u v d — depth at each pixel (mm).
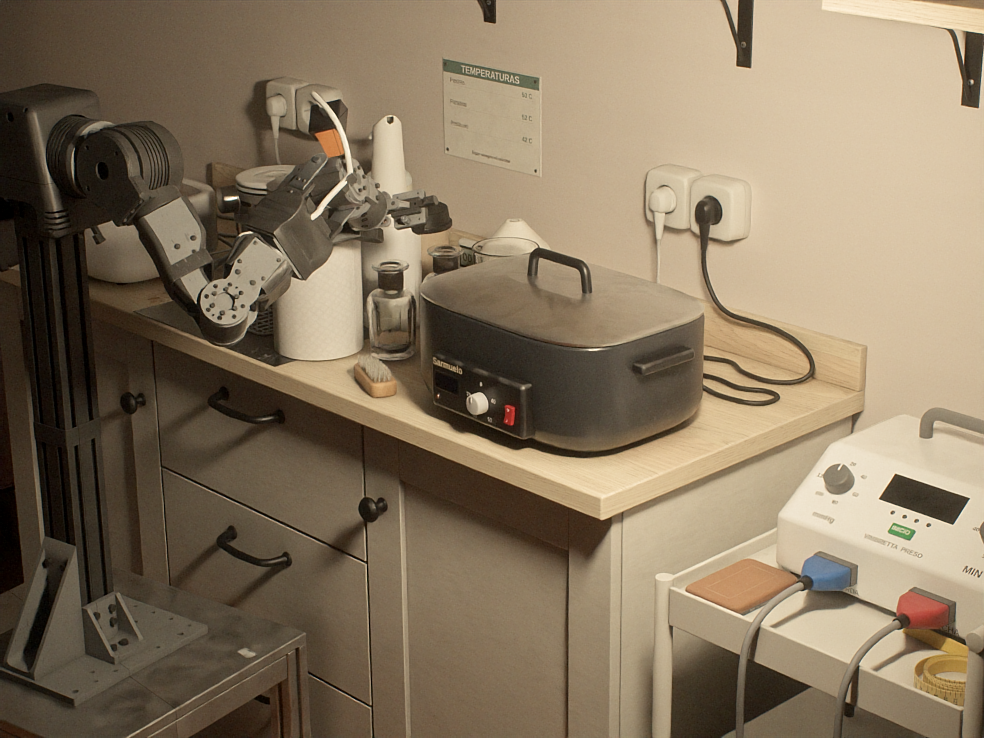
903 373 2542
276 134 3306
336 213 2489
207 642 2758
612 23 2761
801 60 2539
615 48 2768
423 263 2891
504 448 2414
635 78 2755
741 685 2197
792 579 2310
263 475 2821
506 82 2941
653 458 2379
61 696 2608
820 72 2522
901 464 2292
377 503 2621
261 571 2885
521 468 2361
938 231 2450
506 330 2374
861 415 2609
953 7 2102
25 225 2526
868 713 2452
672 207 2711
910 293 2504
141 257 3012
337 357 2718
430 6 3025
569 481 2317
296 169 2447
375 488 2634
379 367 2605
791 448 2526
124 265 3004
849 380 2587
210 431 2894
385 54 3129
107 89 3736
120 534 3175
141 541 3116
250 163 3462
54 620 2649
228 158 3507
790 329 2639
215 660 2709
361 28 3156
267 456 2802
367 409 2554
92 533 2676
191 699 2610
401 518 2612
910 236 2483
